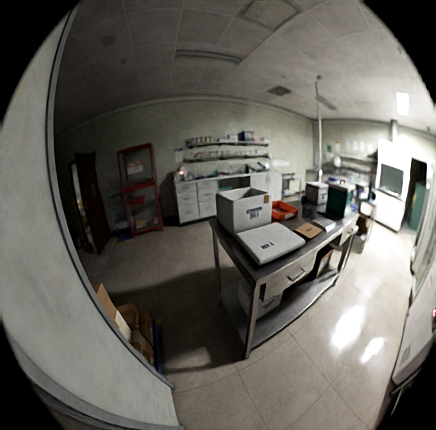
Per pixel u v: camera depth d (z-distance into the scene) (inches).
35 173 4.53
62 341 4.78
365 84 40.23
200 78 86.68
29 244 3.83
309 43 34.73
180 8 21.11
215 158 145.49
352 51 22.68
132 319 32.46
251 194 44.73
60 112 41.63
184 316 53.64
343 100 81.06
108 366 9.86
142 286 67.82
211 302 60.03
